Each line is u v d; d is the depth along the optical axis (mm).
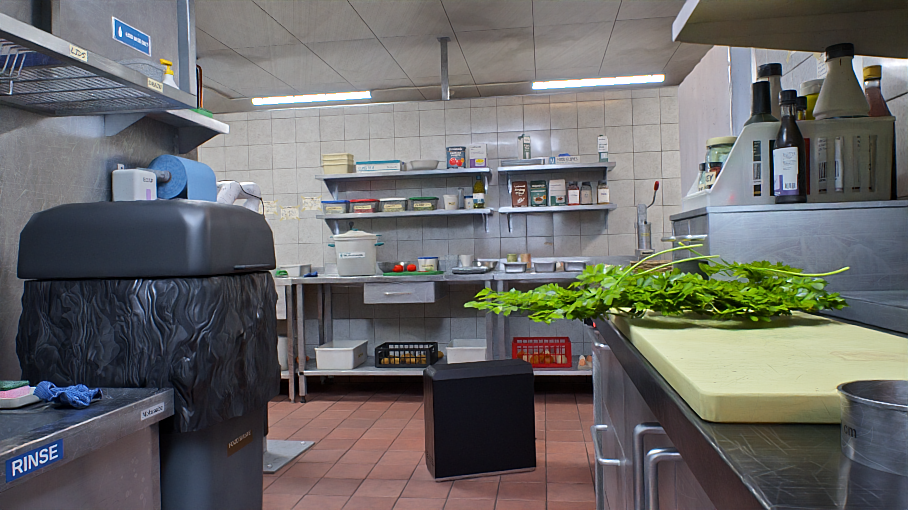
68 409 1222
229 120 5278
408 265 4648
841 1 1128
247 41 5025
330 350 4529
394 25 4759
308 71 5900
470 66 5881
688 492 669
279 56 5428
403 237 5084
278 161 5222
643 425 788
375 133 5112
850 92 1131
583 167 4619
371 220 5121
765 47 1203
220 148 5289
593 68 6056
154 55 2292
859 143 1127
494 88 6716
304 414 4175
